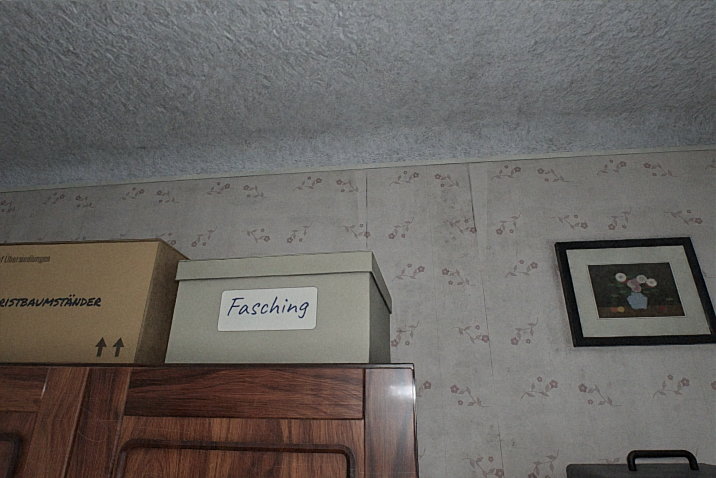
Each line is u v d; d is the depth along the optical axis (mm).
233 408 448
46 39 789
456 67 858
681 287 861
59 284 620
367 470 408
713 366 805
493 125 1033
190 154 1145
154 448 444
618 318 853
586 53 818
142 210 1128
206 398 456
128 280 613
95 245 642
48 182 1210
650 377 813
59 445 454
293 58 839
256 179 1122
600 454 771
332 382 446
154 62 847
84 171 1196
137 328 581
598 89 912
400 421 422
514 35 781
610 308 863
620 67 850
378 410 429
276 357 544
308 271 580
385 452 413
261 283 591
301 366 478
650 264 888
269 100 956
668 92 915
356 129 1056
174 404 457
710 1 702
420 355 886
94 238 1111
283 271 587
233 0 716
